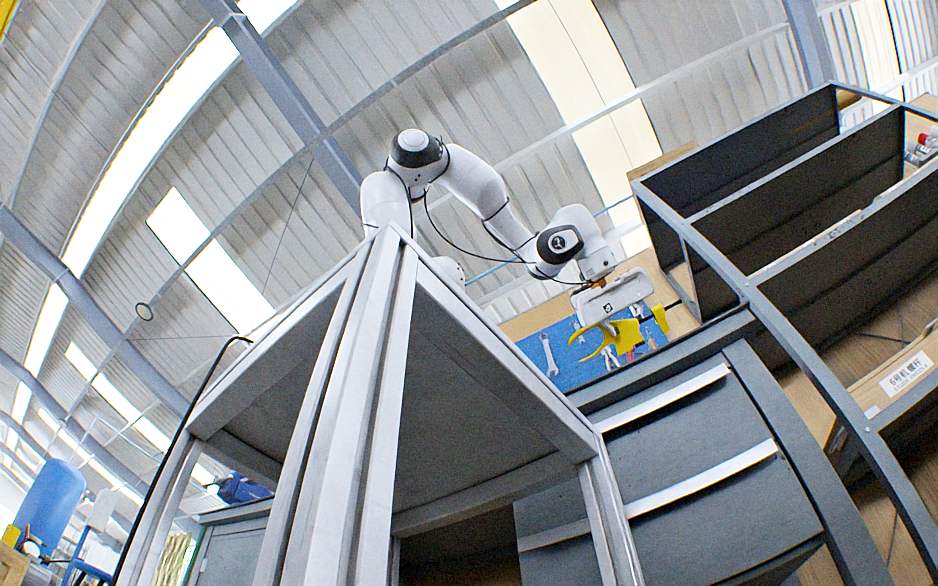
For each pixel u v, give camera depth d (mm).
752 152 1344
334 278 338
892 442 519
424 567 1207
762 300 767
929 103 1091
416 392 450
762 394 503
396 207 795
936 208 668
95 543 6462
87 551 5869
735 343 594
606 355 1497
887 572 222
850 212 1075
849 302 890
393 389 208
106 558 6499
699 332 626
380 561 134
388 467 170
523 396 402
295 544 119
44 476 2333
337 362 200
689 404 582
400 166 822
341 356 202
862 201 1042
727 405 536
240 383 385
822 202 1044
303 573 106
